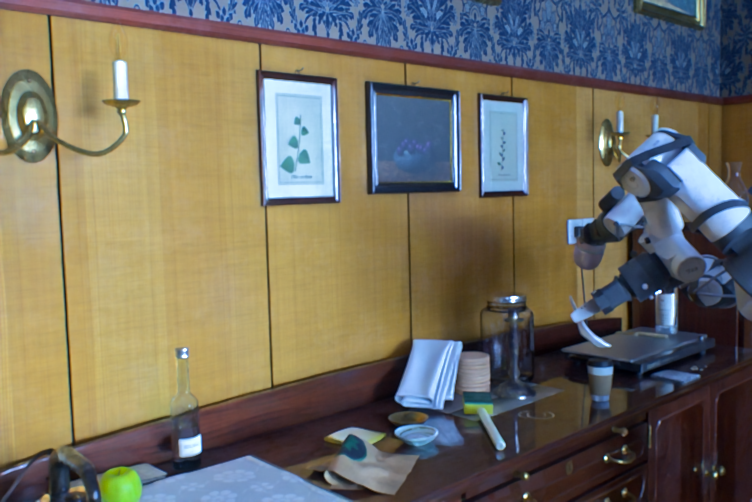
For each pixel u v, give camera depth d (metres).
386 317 2.074
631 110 2.922
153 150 1.595
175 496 1.373
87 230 1.506
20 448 1.435
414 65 2.111
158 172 1.604
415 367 1.982
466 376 2.031
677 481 2.107
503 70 2.361
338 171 1.928
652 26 3.044
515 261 2.458
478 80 2.300
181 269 1.649
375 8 2.029
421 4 2.147
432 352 2.025
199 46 1.659
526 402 1.959
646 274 1.591
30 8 1.409
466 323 2.304
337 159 1.926
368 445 1.569
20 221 1.420
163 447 1.586
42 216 1.447
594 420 1.799
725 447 2.319
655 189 1.422
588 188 2.736
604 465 1.838
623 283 1.623
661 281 1.592
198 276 1.678
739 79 3.423
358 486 1.430
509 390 2.008
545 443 1.647
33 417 1.449
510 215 2.432
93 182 1.511
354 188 1.978
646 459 1.995
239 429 1.711
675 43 3.181
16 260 1.418
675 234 1.632
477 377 2.030
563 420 1.805
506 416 1.848
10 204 1.407
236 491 1.389
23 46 1.412
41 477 1.418
